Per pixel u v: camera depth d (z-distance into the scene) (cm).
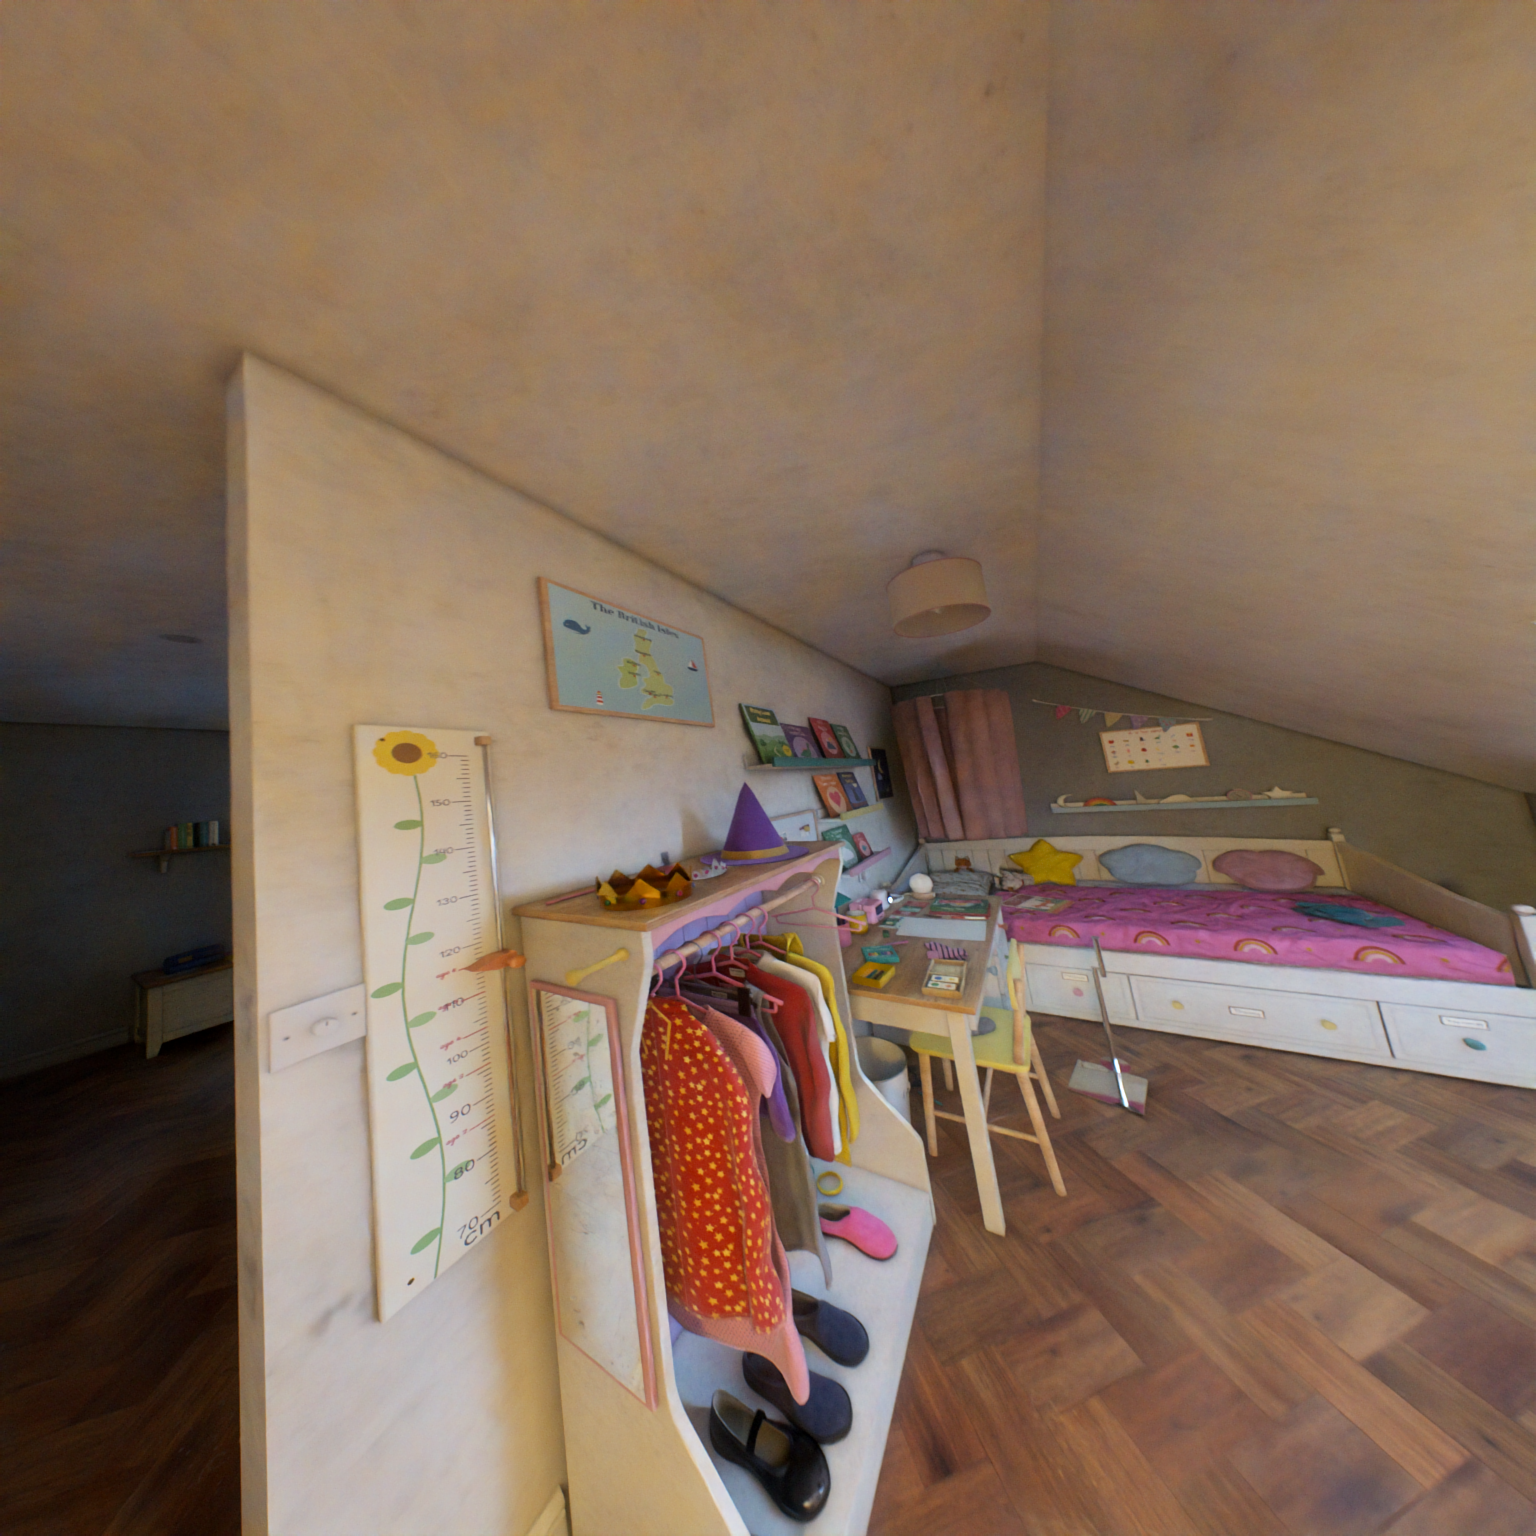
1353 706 169.1
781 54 40.1
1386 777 214.1
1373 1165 115.9
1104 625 180.5
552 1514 65.2
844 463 92.8
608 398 73.2
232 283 53.6
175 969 241.8
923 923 173.5
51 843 236.3
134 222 47.6
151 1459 80.0
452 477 82.1
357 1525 50.6
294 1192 51.2
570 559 101.7
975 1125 109.5
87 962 238.7
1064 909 213.2
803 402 77.1
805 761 160.0
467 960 68.9
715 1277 64.0
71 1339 100.4
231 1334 98.8
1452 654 112.2
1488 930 148.8
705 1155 65.1
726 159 46.5
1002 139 46.7
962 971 128.9
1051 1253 101.4
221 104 40.3
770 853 105.5
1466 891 201.8
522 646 87.7
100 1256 119.9
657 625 120.8
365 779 62.5
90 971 239.0
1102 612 167.9
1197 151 43.9
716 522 109.7
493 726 80.1
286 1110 51.8
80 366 61.6
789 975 89.3
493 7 36.6
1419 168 40.1
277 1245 49.5
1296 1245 99.0
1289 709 199.6
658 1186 69.0
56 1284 113.2
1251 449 74.9
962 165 48.5
